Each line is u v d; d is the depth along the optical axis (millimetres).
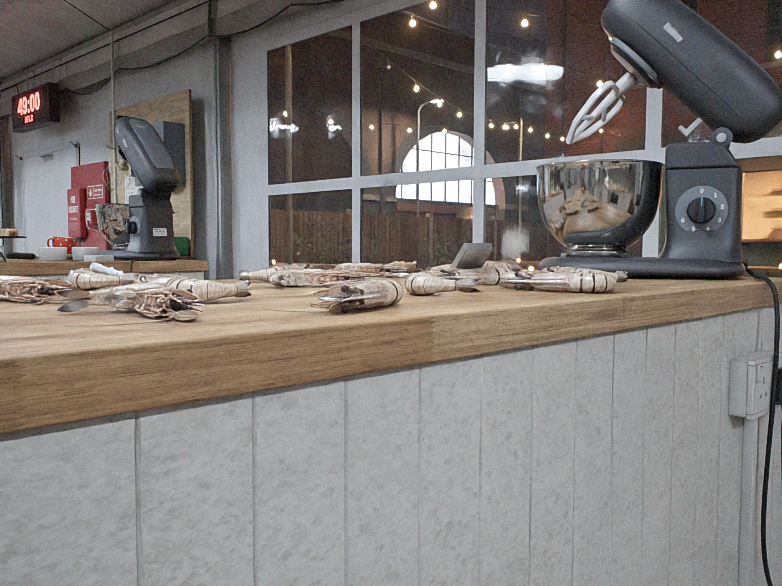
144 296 563
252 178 3342
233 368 447
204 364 433
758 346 1150
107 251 2630
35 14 4251
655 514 913
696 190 1225
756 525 1184
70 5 4039
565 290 863
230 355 445
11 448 370
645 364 875
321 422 516
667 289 932
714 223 1217
